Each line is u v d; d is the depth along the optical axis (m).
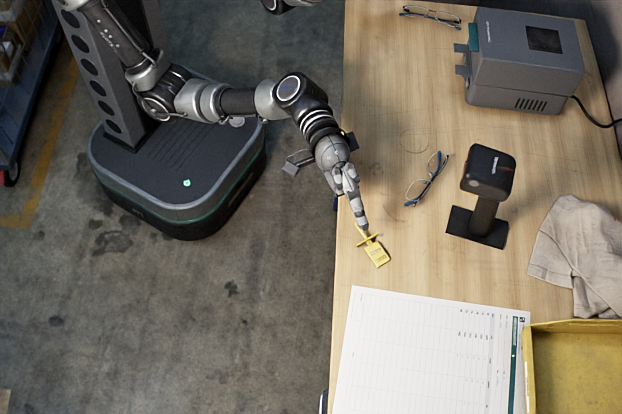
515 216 1.060
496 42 1.062
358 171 1.100
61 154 2.201
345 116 1.157
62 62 2.415
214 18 2.528
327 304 1.943
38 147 2.216
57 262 1.998
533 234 1.043
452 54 1.237
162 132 1.937
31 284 1.958
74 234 2.048
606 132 1.152
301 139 2.238
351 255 1.023
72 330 1.888
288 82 1.062
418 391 0.915
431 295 0.990
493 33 1.072
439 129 1.146
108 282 1.968
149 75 1.200
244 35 2.481
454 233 1.039
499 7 2.033
